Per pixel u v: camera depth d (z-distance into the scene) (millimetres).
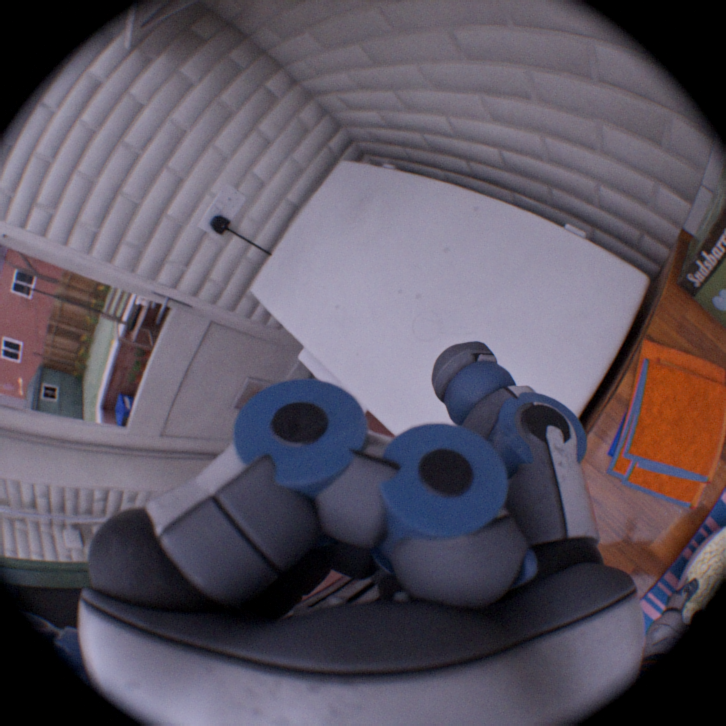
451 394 91
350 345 663
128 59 301
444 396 99
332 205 803
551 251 469
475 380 86
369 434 54
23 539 552
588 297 422
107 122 386
